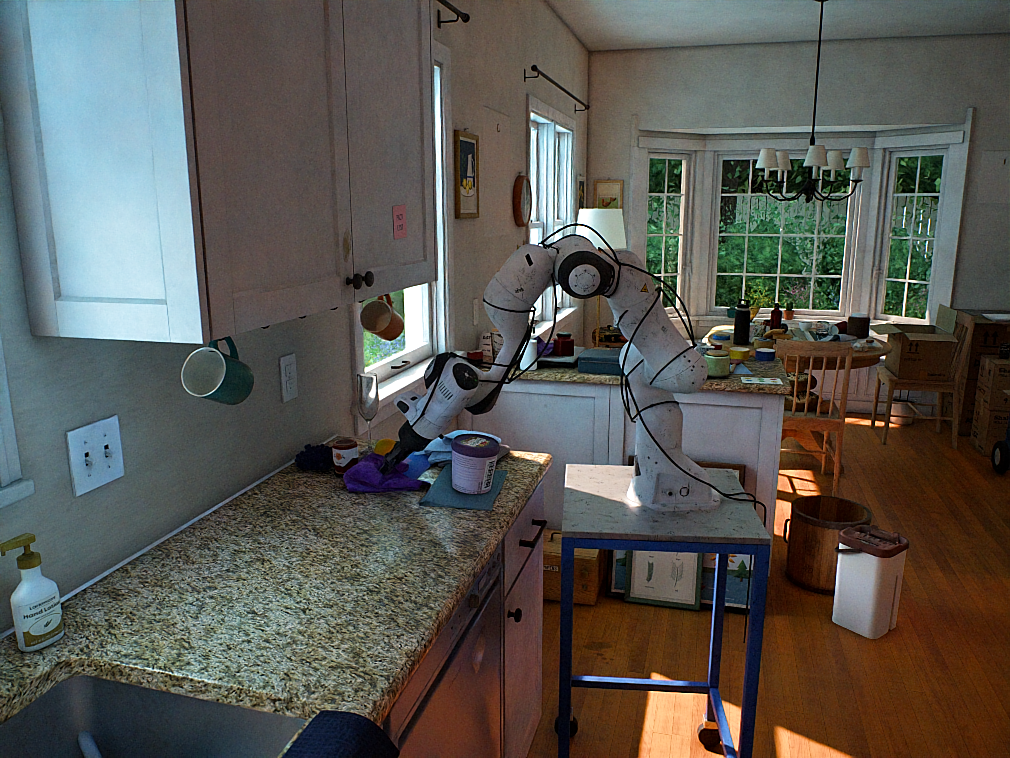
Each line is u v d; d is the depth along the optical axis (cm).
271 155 127.7
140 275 113.5
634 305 169.3
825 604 306.7
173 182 107.9
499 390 179.4
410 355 288.3
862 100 546.4
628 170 600.2
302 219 138.5
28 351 120.5
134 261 113.2
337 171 148.7
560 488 326.2
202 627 121.4
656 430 180.2
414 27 182.4
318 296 144.5
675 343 172.4
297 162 135.7
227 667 110.8
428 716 125.4
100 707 115.2
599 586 317.7
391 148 173.9
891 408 560.2
